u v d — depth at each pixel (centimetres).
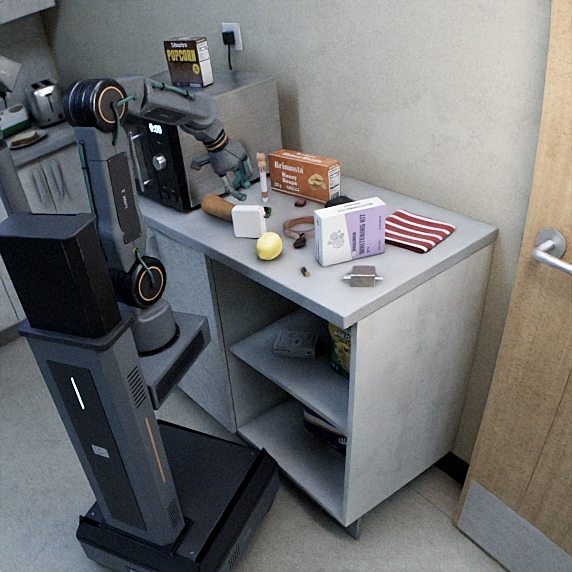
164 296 195.1
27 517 218.9
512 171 111.0
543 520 133.0
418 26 110.2
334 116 148.3
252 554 183.3
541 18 85.9
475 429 163.0
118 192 115.6
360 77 132.8
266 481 179.4
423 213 133.2
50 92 261.5
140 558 168.9
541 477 127.7
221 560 163.9
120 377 118.7
